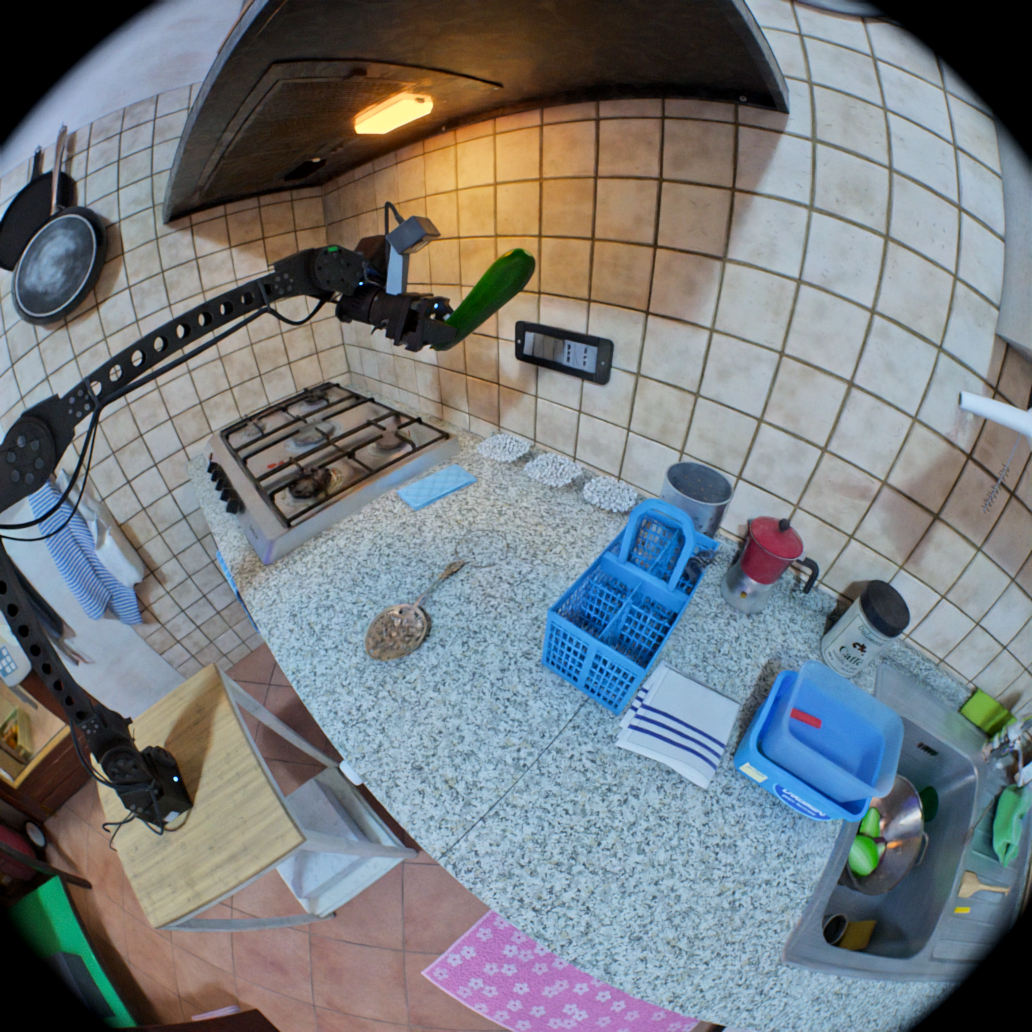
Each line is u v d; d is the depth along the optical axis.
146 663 0.980
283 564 0.608
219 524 0.688
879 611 0.355
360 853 0.535
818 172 0.217
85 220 0.260
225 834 0.337
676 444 0.591
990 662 0.268
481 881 0.287
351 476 0.753
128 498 0.780
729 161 0.285
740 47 0.093
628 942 0.226
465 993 0.538
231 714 0.481
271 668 1.339
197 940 0.446
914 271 0.204
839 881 0.297
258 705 0.654
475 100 0.347
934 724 0.317
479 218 0.577
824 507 0.455
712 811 0.326
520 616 0.539
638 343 0.539
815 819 0.280
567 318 0.597
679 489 0.587
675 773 0.366
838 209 0.233
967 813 0.171
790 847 0.270
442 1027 0.426
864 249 0.241
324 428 0.902
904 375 0.285
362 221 0.767
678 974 0.184
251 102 0.177
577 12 0.104
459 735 0.411
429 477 0.783
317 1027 0.324
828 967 0.113
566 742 0.404
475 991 0.546
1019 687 0.197
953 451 0.267
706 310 0.439
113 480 0.720
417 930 0.700
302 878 0.626
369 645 0.488
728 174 0.299
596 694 0.444
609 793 0.356
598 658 0.454
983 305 0.140
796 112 0.171
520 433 0.831
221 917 0.569
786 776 0.282
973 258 0.116
